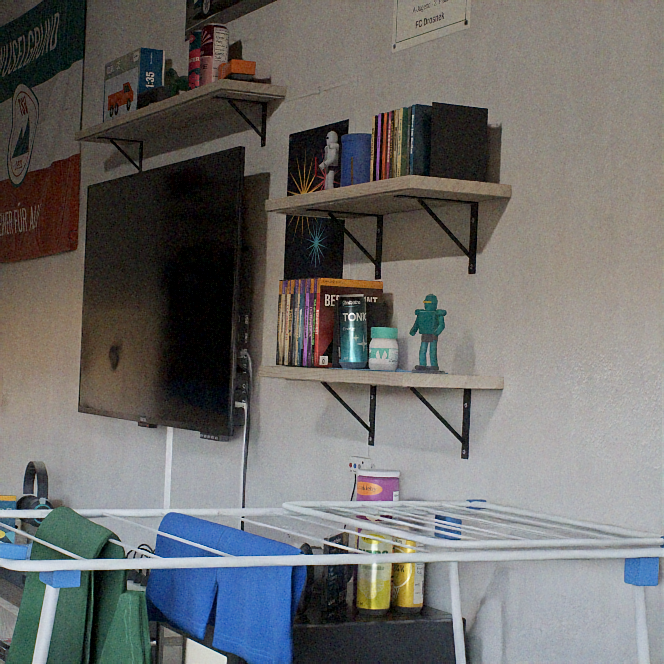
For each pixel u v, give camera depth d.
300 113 3.537
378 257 3.167
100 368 4.374
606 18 2.516
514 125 2.744
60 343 5.114
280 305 3.164
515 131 2.740
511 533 2.696
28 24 5.584
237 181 3.551
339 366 3.005
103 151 4.800
